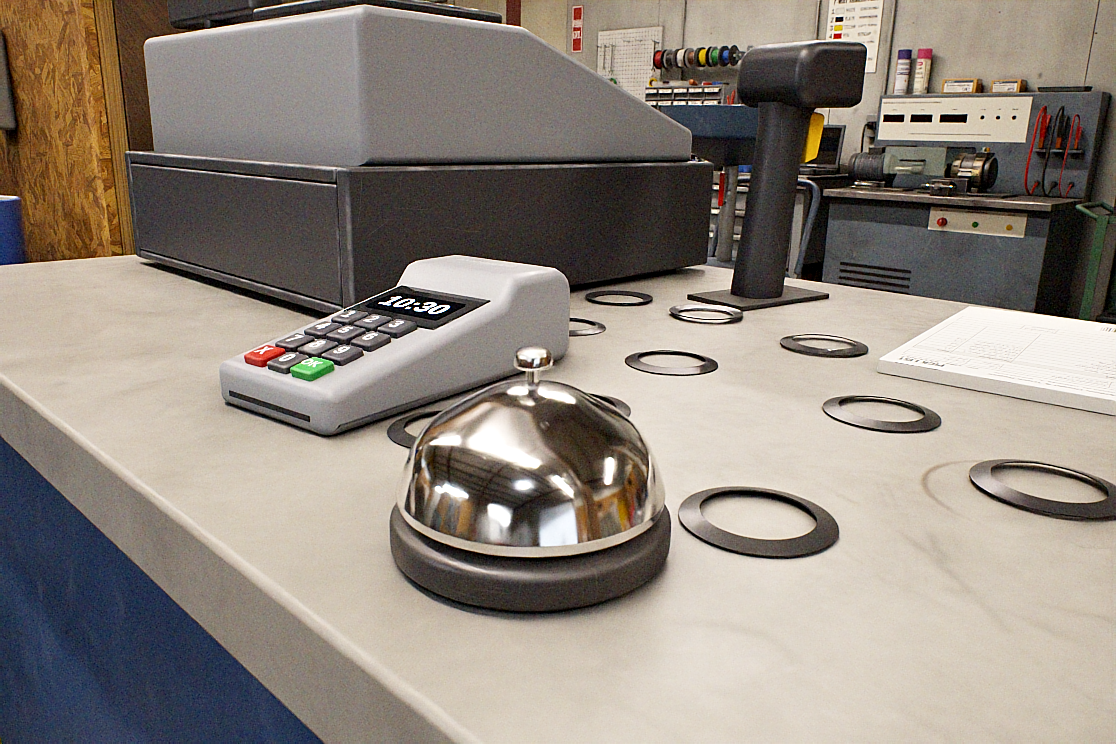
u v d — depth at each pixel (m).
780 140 0.616
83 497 0.345
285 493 0.290
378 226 0.523
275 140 0.590
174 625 0.387
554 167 0.623
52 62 0.874
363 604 0.223
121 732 0.489
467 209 0.571
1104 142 3.757
